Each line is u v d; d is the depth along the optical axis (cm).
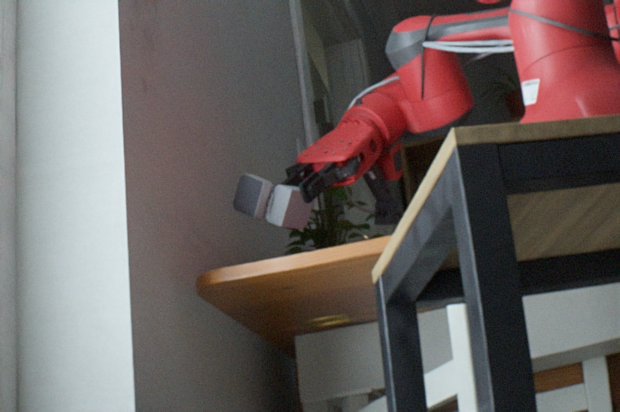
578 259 118.8
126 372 124.1
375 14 399.5
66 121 143.7
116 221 134.1
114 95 142.8
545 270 118.3
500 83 380.3
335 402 165.7
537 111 107.5
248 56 211.1
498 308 81.4
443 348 158.3
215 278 141.3
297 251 180.5
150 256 138.3
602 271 117.9
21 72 150.2
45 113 145.5
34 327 131.3
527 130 89.3
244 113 198.3
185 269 149.3
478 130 89.4
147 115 149.9
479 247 84.1
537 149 88.6
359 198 327.8
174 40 169.4
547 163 87.9
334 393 158.2
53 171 140.9
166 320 138.0
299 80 249.6
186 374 139.8
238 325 165.7
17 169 143.1
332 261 136.3
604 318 150.1
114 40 146.8
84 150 140.6
